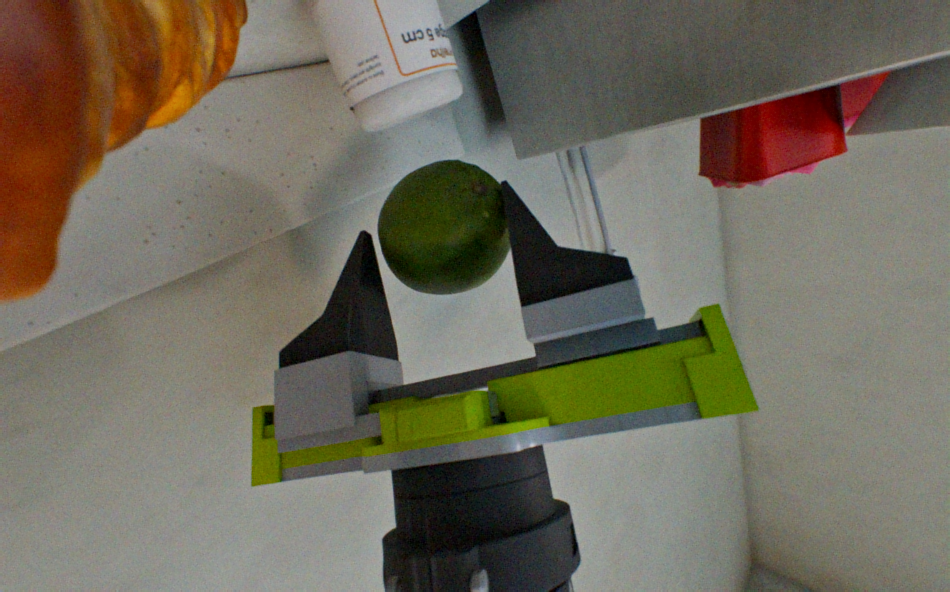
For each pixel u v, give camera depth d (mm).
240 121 206
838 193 672
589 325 124
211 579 230
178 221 192
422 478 123
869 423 814
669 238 641
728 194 780
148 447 206
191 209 195
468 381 149
